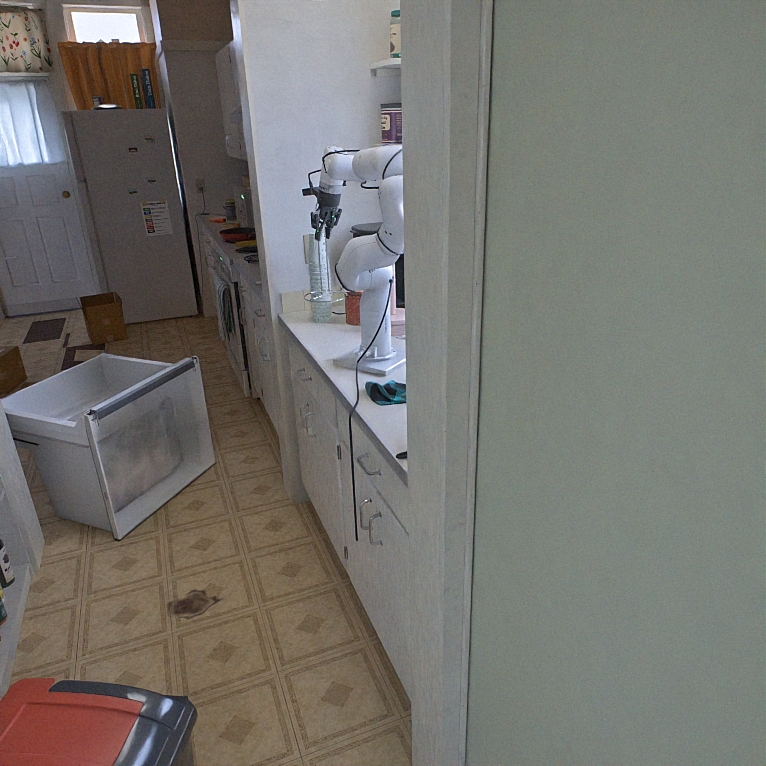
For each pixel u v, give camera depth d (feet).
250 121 7.001
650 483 2.201
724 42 1.643
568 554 2.776
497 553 3.447
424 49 2.817
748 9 1.566
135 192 16.298
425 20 2.760
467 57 2.641
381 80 7.368
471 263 3.022
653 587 2.281
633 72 1.950
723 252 1.758
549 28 2.285
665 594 2.228
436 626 4.036
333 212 6.555
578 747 2.987
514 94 2.558
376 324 6.031
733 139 1.668
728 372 1.812
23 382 13.812
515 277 2.790
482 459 3.419
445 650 4.014
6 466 7.330
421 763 4.949
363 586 6.433
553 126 2.360
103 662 6.533
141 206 16.481
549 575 2.962
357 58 7.174
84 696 4.231
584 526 2.624
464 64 2.647
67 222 18.204
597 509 2.518
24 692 4.290
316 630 6.864
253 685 6.216
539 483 2.903
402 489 4.690
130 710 4.174
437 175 2.913
